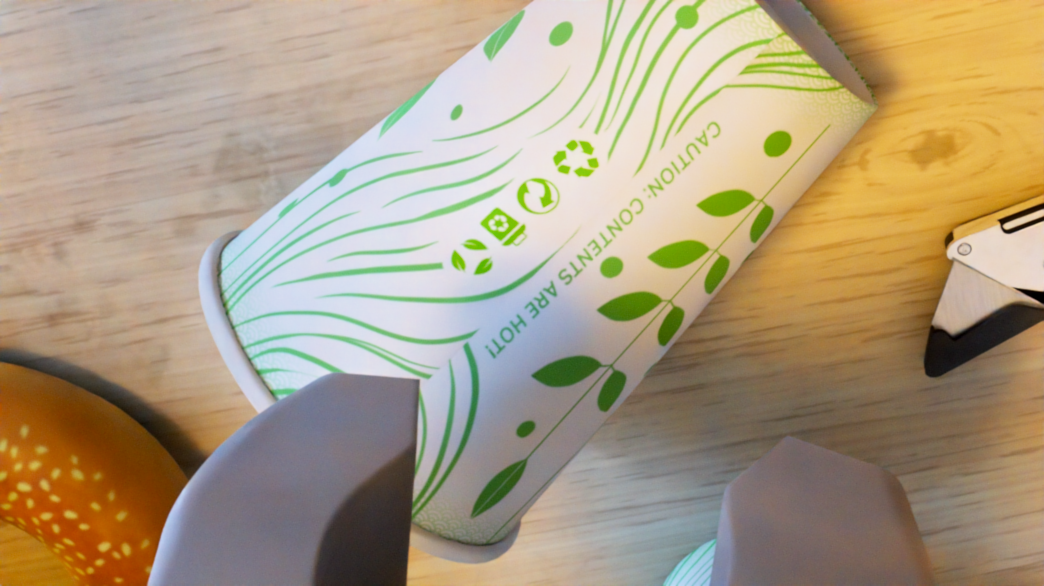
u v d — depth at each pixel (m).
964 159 0.420
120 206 0.412
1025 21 0.409
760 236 0.372
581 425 0.370
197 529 0.213
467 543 0.369
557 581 0.454
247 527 0.216
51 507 0.400
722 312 0.430
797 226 0.423
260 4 0.397
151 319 0.423
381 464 0.236
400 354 0.349
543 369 0.355
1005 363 0.439
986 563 0.460
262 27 0.399
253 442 0.237
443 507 0.359
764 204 0.363
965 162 0.420
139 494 0.407
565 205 0.349
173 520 0.216
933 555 0.458
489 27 0.402
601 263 0.352
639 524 0.450
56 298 0.420
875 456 0.446
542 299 0.351
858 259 0.427
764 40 0.350
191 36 0.399
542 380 0.356
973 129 0.417
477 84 0.360
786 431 0.442
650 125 0.349
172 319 0.423
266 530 0.216
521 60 0.358
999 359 0.439
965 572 0.460
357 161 0.366
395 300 0.350
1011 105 0.416
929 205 0.423
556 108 0.351
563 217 0.349
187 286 0.420
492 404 0.354
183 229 0.415
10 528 0.441
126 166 0.409
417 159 0.357
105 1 0.395
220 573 0.207
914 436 0.445
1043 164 0.421
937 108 0.415
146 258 0.417
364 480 0.231
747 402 0.439
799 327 0.433
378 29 0.401
